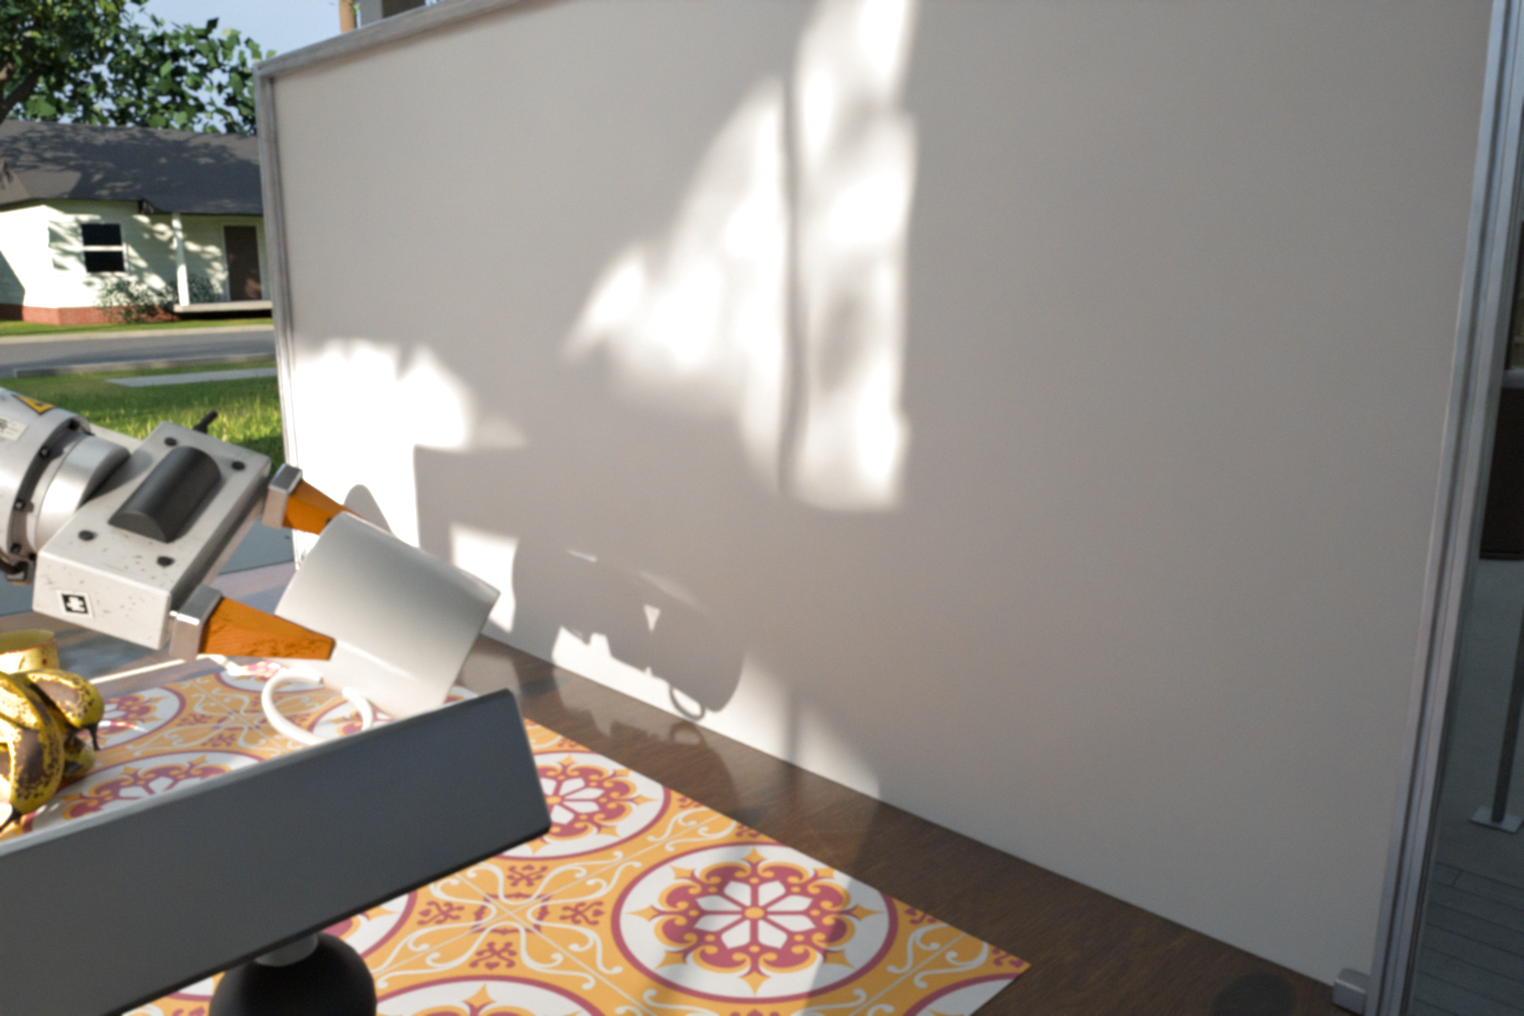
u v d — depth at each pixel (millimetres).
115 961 155
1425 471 627
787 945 758
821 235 915
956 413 848
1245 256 680
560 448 1221
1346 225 637
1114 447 761
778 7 910
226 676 1255
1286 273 664
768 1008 693
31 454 515
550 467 1240
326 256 1550
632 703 1180
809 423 956
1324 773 693
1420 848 640
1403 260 619
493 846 197
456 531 1409
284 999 180
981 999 700
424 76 1303
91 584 501
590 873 848
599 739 1091
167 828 164
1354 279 638
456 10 1201
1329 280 648
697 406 1053
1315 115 639
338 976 187
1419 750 637
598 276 1129
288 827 175
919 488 884
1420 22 594
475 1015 686
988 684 865
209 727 1116
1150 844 786
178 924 161
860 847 887
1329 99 632
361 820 183
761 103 939
